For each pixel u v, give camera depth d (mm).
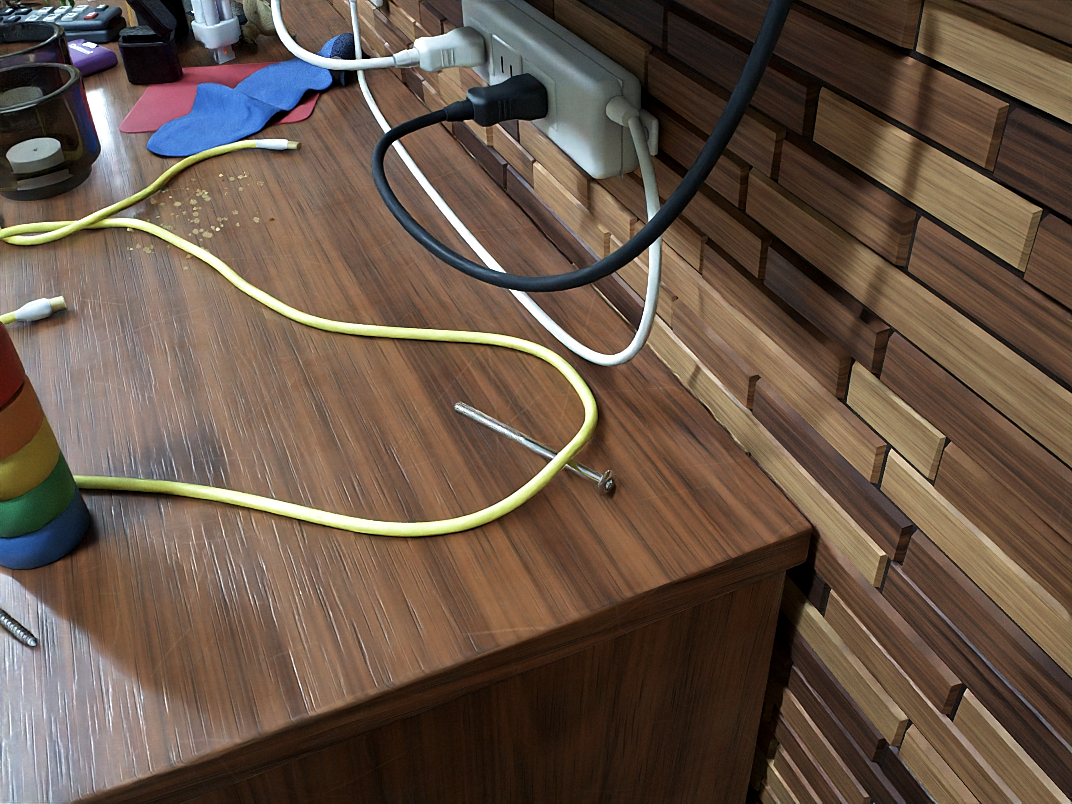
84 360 548
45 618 406
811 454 422
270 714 366
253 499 447
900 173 324
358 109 804
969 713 371
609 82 449
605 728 460
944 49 291
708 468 458
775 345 430
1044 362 290
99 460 482
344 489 458
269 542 434
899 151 322
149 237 654
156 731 362
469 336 539
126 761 353
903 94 312
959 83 291
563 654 406
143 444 490
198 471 472
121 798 348
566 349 535
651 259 440
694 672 463
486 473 462
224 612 405
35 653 392
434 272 602
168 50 855
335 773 397
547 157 607
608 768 482
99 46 916
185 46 948
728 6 386
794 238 390
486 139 698
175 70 868
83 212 687
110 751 356
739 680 485
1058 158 263
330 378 525
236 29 891
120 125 802
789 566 437
